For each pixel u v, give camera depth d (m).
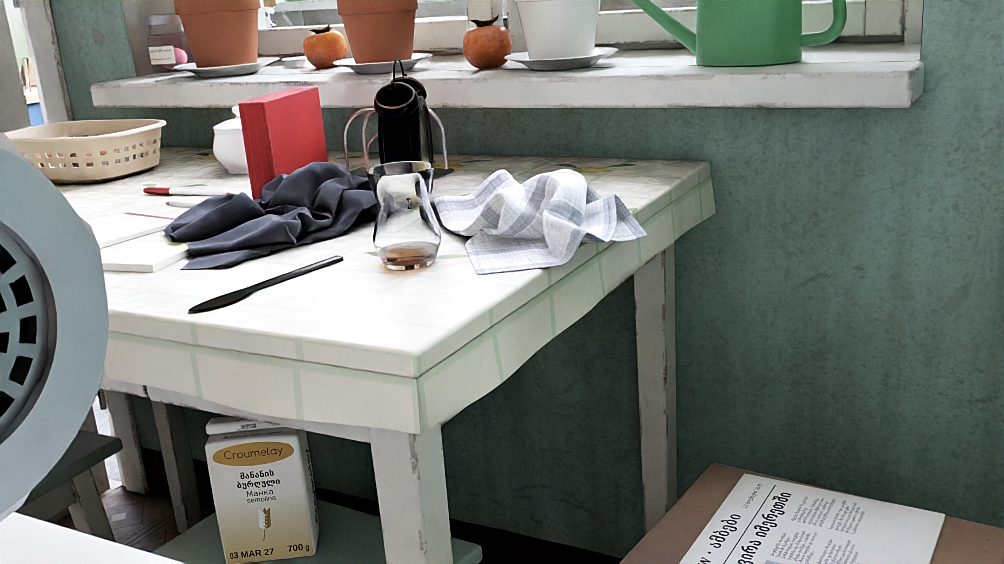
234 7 1.577
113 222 1.152
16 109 1.846
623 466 1.503
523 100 1.285
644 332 1.312
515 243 0.955
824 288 1.272
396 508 0.811
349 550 1.030
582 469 1.541
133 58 1.736
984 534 0.976
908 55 1.198
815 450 1.346
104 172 1.428
